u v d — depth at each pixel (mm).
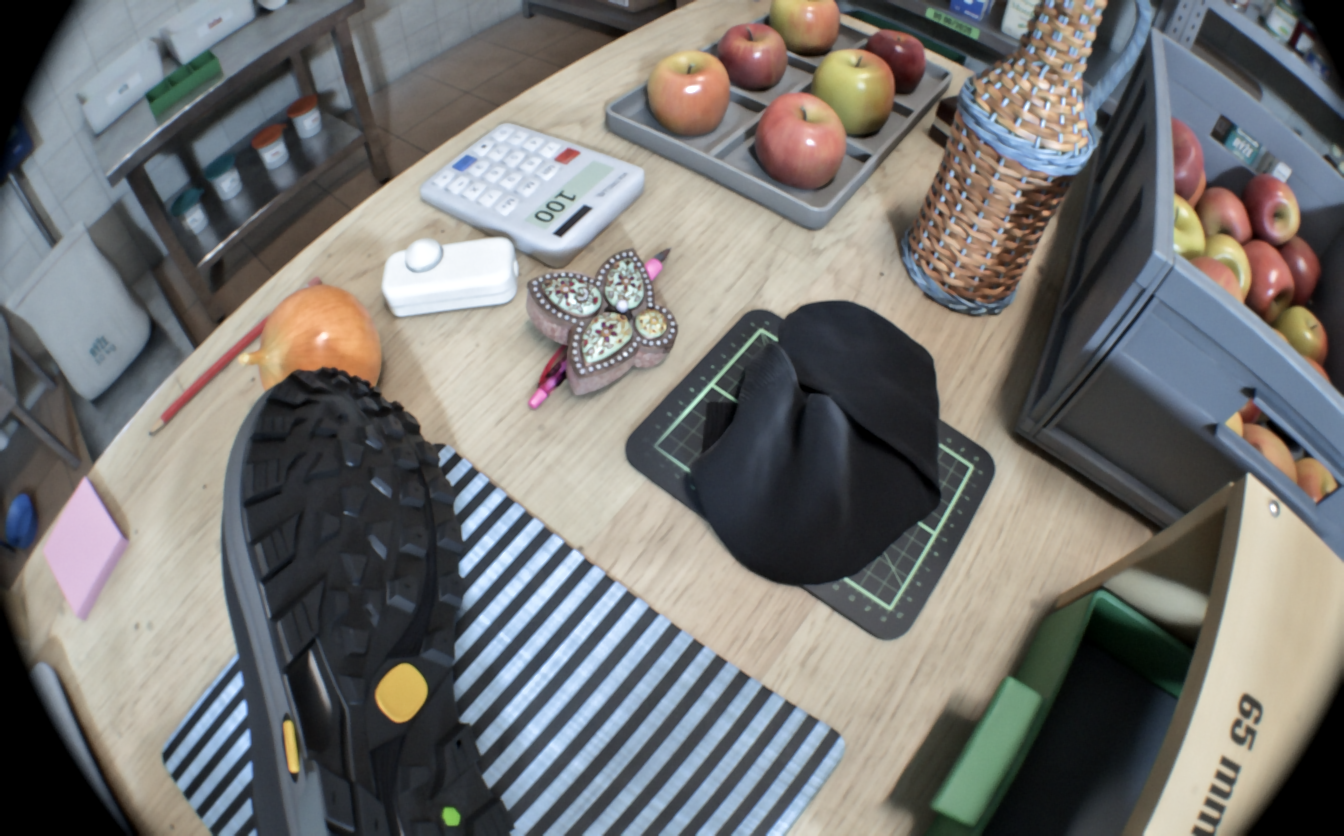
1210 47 1163
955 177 362
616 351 351
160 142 981
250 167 1495
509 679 282
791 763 265
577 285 359
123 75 960
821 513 318
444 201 440
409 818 175
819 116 442
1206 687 134
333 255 427
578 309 354
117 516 301
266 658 176
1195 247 382
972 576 320
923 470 332
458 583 272
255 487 200
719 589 315
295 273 417
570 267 424
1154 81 334
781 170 452
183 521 308
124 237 1393
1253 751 117
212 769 227
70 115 1002
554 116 518
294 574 201
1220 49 1190
